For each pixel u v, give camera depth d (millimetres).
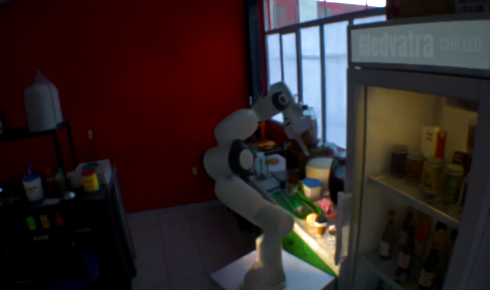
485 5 663
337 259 1188
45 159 3003
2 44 2560
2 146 2799
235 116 1099
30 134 1667
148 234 3129
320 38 2304
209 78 3374
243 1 3273
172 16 3090
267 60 3365
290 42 2790
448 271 718
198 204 3684
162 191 3513
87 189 1767
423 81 743
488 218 649
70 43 2823
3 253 1620
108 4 2852
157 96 3249
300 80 2728
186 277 2445
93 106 3057
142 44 3068
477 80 587
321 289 1223
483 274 737
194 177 3592
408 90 805
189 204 3649
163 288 2302
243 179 3281
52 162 3037
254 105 1362
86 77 2963
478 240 649
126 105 3167
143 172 3393
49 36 2729
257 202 1111
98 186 1822
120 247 2118
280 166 2714
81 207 1675
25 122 2842
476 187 623
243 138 1106
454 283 692
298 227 1697
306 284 1262
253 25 3259
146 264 2615
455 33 621
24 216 1542
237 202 1055
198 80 3343
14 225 1523
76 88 2955
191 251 2824
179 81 3283
